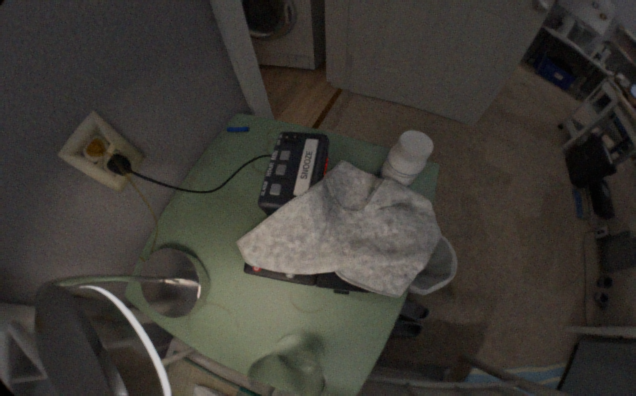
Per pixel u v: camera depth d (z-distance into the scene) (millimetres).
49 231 121
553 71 1538
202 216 306
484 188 973
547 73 1625
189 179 336
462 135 1134
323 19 1108
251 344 223
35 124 82
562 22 944
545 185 975
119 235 237
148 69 191
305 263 241
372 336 228
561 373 402
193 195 322
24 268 79
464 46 714
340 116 1190
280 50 1288
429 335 678
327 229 259
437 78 960
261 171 339
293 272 235
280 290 259
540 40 1493
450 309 723
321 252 248
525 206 918
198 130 340
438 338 667
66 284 78
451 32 675
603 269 653
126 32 130
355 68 1082
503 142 1121
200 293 231
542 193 951
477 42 662
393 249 235
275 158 276
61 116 110
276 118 1193
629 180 986
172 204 315
